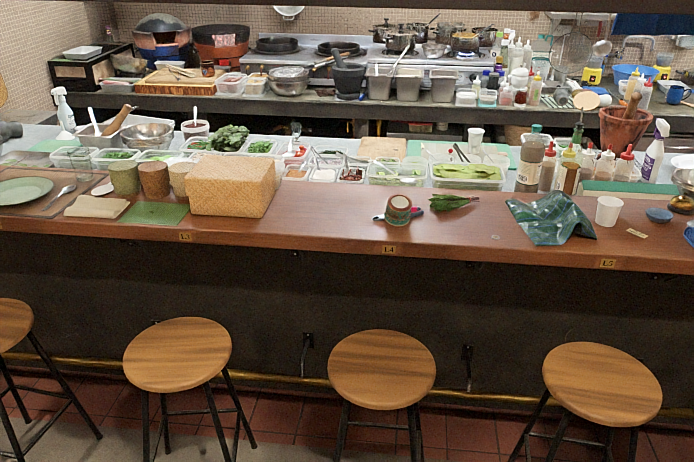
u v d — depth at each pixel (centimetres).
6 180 197.6
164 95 360.9
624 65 395.9
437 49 357.6
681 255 161.1
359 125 357.8
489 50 407.8
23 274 227.2
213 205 178.0
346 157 215.4
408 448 217.2
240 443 218.8
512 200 186.2
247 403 236.7
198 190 175.3
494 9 155.4
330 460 212.2
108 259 218.4
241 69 378.7
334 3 159.3
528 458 184.2
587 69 383.5
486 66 357.2
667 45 392.7
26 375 250.3
